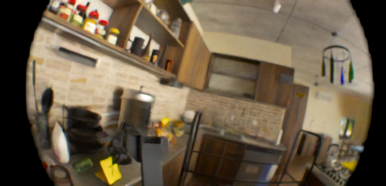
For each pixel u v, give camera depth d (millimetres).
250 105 2572
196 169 2076
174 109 2406
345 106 3710
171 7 1274
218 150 2036
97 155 611
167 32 1164
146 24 1049
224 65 2761
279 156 1783
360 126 3173
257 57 2639
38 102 383
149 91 1616
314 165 936
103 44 589
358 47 1131
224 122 2540
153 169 244
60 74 547
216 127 2566
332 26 1234
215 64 2535
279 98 2169
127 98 891
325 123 3995
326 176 651
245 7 1797
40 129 314
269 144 1930
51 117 493
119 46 727
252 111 2543
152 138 292
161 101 1938
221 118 2675
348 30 1034
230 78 2705
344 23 988
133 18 731
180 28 1547
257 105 2537
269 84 2241
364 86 2060
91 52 770
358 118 3307
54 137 344
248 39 2721
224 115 2664
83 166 410
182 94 2632
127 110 915
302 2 1191
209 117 2730
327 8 1000
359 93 2734
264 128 2451
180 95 2552
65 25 325
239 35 2763
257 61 2399
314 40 1842
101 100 947
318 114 4161
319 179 701
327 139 3492
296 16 1518
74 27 375
